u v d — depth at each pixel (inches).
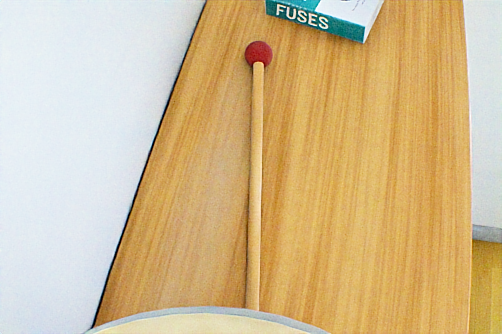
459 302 13.96
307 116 17.53
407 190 15.89
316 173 16.39
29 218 10.55
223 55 19.16
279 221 15.63
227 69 18.80
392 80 18.13
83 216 13.10
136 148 16.12
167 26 17.14
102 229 14.39
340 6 18.96
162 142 17.33
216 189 16.31
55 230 11.73
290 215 15.71
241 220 15.72
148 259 15.23
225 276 14.84
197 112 17.88
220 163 16.78
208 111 17.87
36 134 10.41
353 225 15.41
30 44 9.66
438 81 18.01
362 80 18.19
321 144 16.93
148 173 16.75
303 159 16.68
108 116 13.77
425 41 19.02
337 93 17.96
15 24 9.05
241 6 20.48
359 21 18.51
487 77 52.08
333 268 14.77
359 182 16.13
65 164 11.82
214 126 17.54
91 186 13.35
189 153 17.05
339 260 14.88
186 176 16.61
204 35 19.76
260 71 17.86
